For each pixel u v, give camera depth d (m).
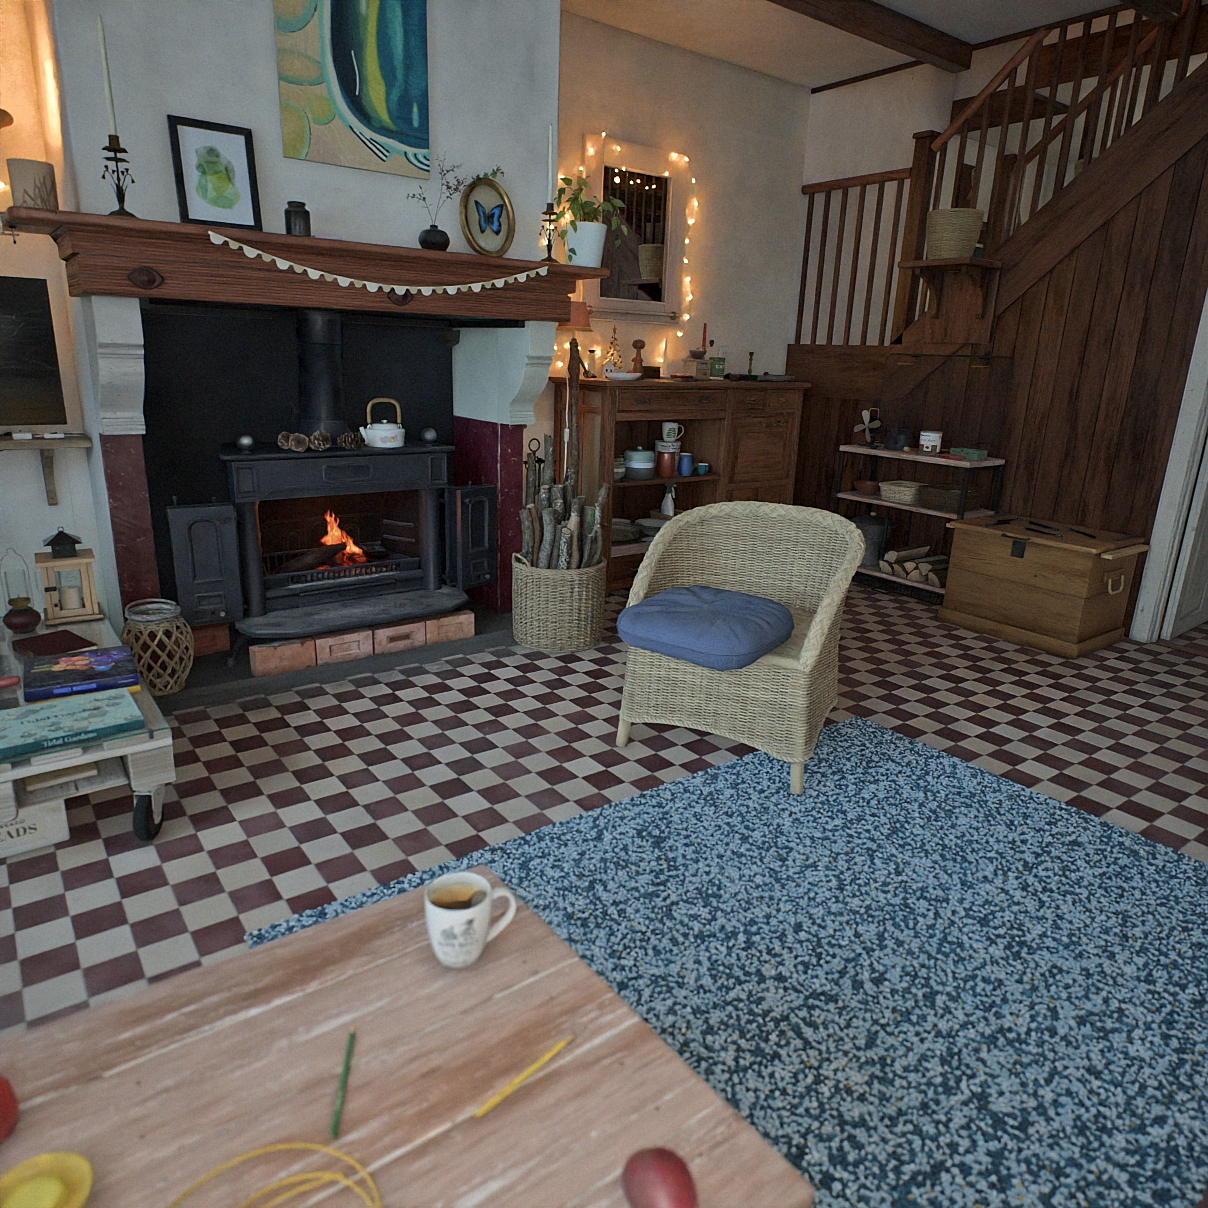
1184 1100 1.476
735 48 4.369
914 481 4.833
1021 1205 1.278
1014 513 4.390
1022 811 2.409
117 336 2.632
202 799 2.331
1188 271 3.631
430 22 2.953
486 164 3.201
